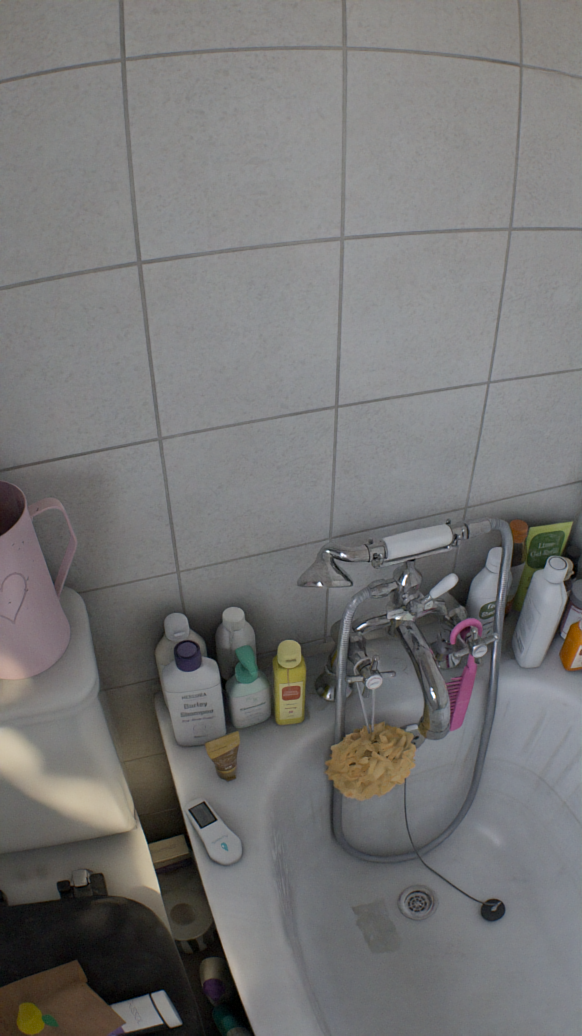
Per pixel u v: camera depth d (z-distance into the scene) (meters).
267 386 0.795
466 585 1.132
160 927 0.849
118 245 0.646
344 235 0.707
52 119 0.549
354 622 0.984
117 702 1.059
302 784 1.016
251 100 0.590
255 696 0.964
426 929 1.099
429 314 0.796
